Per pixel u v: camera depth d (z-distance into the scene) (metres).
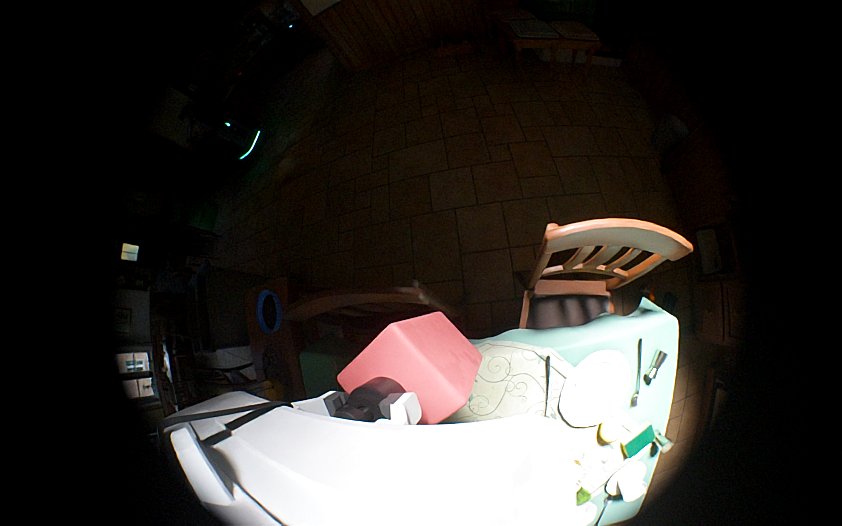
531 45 0.947
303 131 1.994
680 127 0.679
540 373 0.451
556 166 1.193
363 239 1.509
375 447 0.051
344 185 1.635
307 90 2.235
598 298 0.660
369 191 1.552
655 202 0.932
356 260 1.505
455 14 1.226
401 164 1.507
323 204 1.676
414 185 1.452
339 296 0.451
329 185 1.688
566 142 1.180
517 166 1.268
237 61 2.306
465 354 0.208
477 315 1.236
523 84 1.316
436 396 0.136
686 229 0.756
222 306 0.857
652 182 0.943
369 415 0.109
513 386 0.465
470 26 1.373
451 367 0.161
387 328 0.154
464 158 1.376
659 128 0.782
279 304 0.764
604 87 1.088
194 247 1.901
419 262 1.373
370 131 1.654
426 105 1.534
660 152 0.906
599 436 0.358
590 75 1.134
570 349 0.438
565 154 1.178
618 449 0.323
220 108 1.639
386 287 0.424
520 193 1.246
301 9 0.880
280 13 1.718
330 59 2.291
